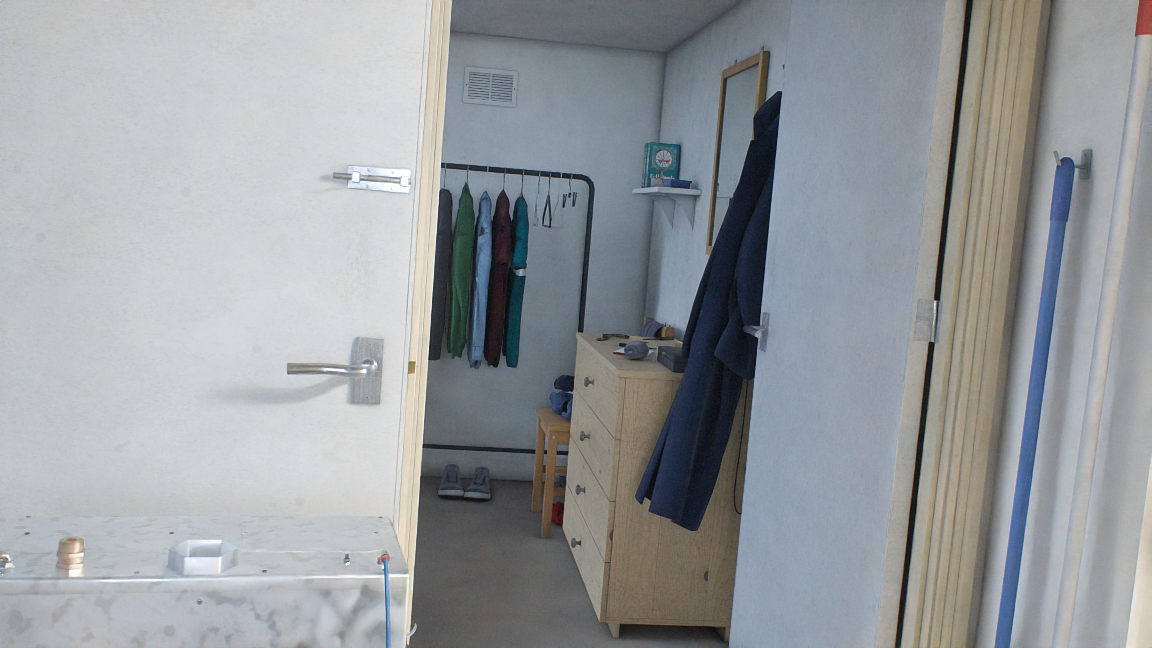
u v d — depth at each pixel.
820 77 2.544
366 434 1.644
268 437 1.626
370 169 1.600
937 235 1.965
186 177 1.572
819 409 2.408
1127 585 1.536
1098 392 1.559
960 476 1.895
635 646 3.240
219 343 1.603
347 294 1.618
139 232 1.573
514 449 4.876
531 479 5.176
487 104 4.970
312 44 1.574
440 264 4.508
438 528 4.284
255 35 1.563
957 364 1.886
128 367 1.591
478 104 4.972
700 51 4.366
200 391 1.607
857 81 2.313
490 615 3.398
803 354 2.534
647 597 3.280
